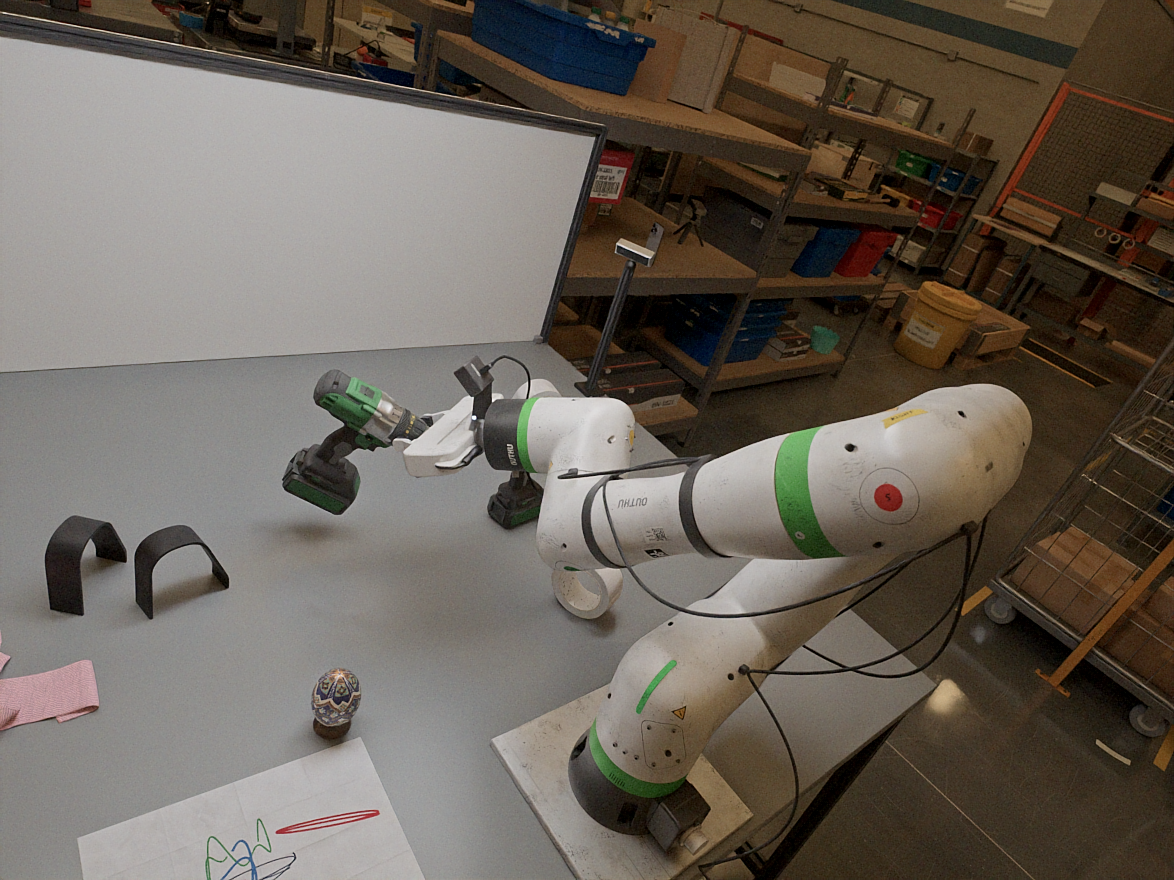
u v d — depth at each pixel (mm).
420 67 2788
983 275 8461
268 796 840
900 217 4425
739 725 1133
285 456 1344
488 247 1795
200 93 1249
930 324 5825
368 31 6416
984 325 6625
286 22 3358
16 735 813
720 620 918
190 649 965
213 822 800
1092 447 2758
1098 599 2891
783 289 4034
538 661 1122
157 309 1406
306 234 1501
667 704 818
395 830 851
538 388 1624
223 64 1228
